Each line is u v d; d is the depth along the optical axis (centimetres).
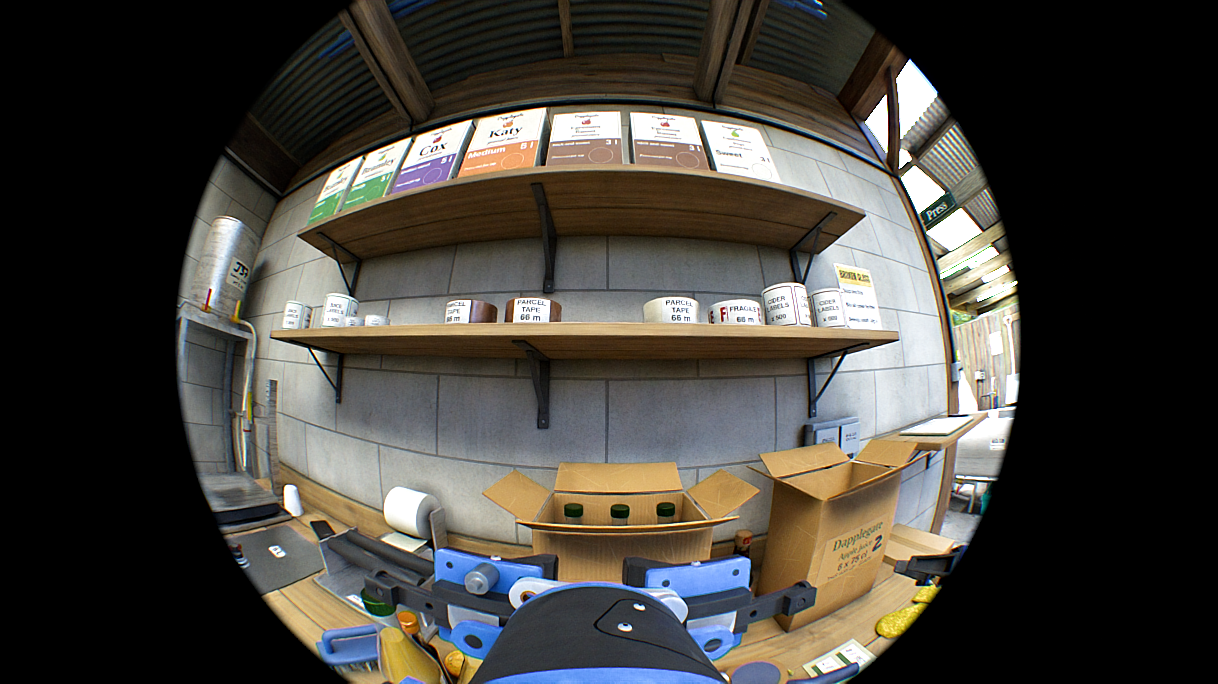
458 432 68.8
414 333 46.6
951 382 63.8
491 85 100.1
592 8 79.6
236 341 78.5
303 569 27.8
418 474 66.5
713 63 70.5
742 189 53.5
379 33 40.1
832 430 60.2
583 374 71.0
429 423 69.3
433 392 70.9
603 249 77.3
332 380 72.3
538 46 101.9
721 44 60.5
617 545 34.0
